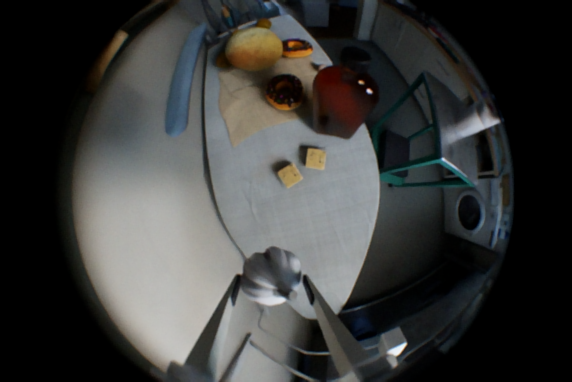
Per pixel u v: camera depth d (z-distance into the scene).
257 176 0.325
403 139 0.739
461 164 0.210
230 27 0.348
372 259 1.087
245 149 0.329
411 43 0.400
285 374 0.311
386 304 0.859
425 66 0.462
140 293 0.107
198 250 0.291
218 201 0.346
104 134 0.086
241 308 0.351
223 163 0.341
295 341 0.624
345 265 0.291
